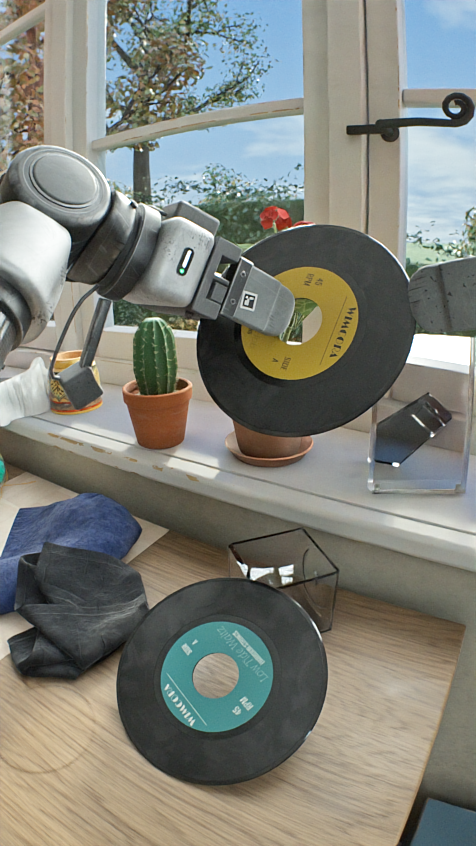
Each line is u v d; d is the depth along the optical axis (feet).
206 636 1.195
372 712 1.127
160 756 0.997
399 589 1.587
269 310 1.074
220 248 0.955
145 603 1.420
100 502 1.810
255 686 1.073
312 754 1.019
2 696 1.138
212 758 0.970
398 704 1.143
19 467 2.649
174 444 1.980
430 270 0.779
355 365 1.036
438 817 1.627
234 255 0.978
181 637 1.209
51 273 0.740
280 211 1.629
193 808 0.883
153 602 1.560
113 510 1.782
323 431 1.042
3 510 2.078
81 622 1.357
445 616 1.524
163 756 0.995
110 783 0.930
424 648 1.328
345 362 1.048
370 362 1.022
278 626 1.167
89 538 1.648
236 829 0.834
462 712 1.626
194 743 1.005
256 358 1.151
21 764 0.946
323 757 1.009
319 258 1.129
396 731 1.062
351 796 0.900
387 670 1.261
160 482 2.018
